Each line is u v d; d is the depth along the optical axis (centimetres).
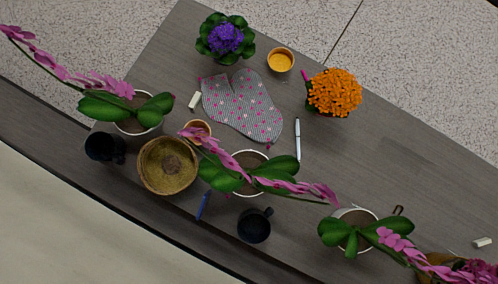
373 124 96.4
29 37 46.2
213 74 97.1
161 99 80.9
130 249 61.2
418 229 95.1
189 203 95.8
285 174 75.5
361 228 85.2
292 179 73.8
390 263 94.8
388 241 44.0
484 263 70.4
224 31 80.5
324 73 82.0
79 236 54.7
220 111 96.3
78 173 87.6
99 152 95.4
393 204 95.5
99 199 77.5
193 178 89.2
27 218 50.0
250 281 77.1
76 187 76.4
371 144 96.1
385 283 94.6
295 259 95.1
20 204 53.0
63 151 100.1
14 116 105.8
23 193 57.6
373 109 96.5
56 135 114.9
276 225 95.5
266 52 97.3
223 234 108.0
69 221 58.0
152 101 82.0
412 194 95.5
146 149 93.4
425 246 94.9
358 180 95.8
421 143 96.1
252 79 96.6
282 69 96.3
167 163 96.1
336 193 95.7
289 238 95.3
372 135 96.2
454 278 46.4
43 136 103.3
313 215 95.5
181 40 97.6
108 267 50.2
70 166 89.5
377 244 67.0
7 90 142.6
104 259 52.0
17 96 142.8
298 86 96.9
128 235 67.1
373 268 94.8
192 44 97.5
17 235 43.8
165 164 96.1
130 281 49.7
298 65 97.1
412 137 96.2
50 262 42.5
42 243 45.8
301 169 96.0
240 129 95.8
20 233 44.7
